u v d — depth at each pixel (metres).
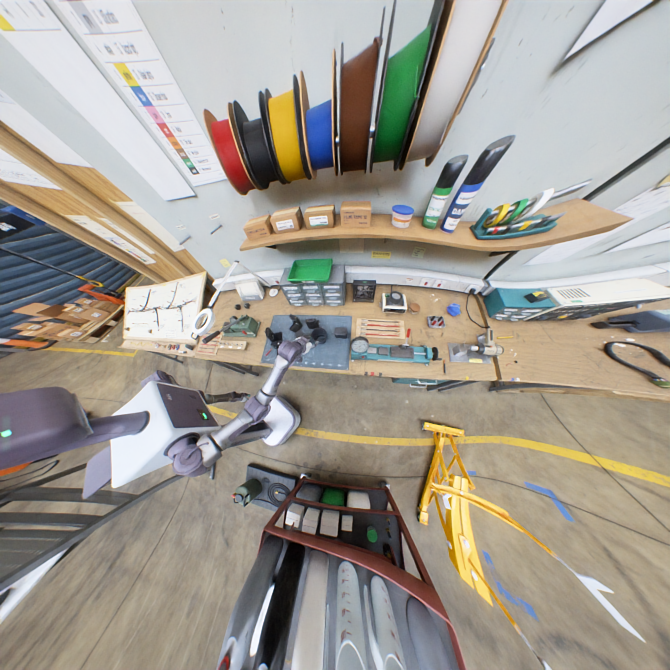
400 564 0.696
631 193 0.505
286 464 1.472
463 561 0.718
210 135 0.357
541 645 0.908
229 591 1.108
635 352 0.669
